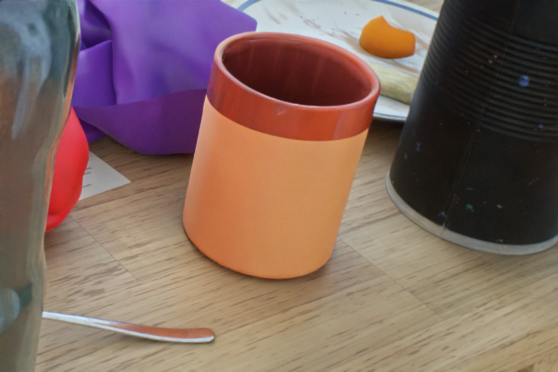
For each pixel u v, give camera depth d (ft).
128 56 2.210
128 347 1.762
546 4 1.887
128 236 2.008
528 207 2.065
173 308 1.856
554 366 2.784
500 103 1.985
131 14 2.230
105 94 2.252
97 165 2.190
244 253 1.919
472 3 1.977
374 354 1.824
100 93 2.248
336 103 1.995
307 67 2.009
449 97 2.051
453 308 1.955
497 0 1.933
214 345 1.792
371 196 2.226
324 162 1.832
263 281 1.949
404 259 2.059
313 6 2.877
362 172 2.299
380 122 2.488
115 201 2.096
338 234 2.100
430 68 2.101
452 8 2.034
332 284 1.967
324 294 1.941
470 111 2.023
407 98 2.524
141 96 2.217
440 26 2.081
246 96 1.805
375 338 1.859
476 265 2.073
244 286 1.930
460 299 1.979
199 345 1.787
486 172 2.044
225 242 1.927
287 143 1.808
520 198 2.054
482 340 1.891
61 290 1.858
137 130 2.171
